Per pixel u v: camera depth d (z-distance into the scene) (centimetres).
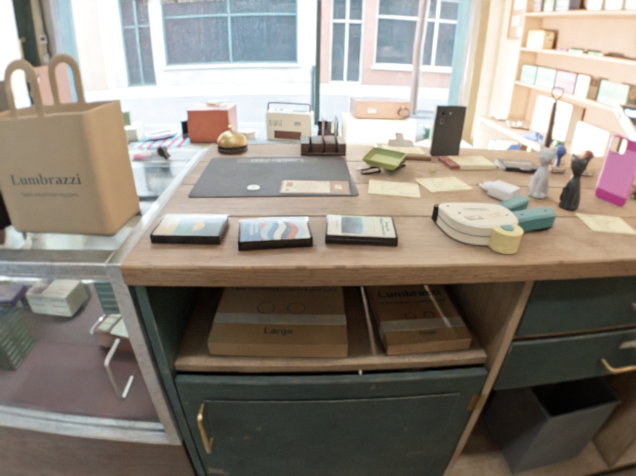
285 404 67.5
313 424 71.0
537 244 56.8
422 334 69.5
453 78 296.8
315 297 78.5
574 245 56.6
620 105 94.0
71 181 52.5
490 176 85.5
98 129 51.1
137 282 50.9
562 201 69.4
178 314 69.2
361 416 70.3
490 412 113.4
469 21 261.5
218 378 65.4
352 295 84.9
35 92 46.0
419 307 76.6
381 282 52.4
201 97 823.5
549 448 93.8
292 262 51.5
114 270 51.7
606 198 74.0
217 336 67.5
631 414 90.7
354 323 76.6
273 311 74.3
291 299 77.8
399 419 71.5
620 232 60.8
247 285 51.8
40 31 250.0
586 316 60.6
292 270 50.8
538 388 113.7
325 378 66.2
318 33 274.6
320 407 68.3
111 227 56.3
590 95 168.0
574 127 186.9
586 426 91.3
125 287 53.2
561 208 69.9
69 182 52.6
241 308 74.8
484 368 67.7
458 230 56.6
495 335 65.3
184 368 66.0
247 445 74.1
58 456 77.5
